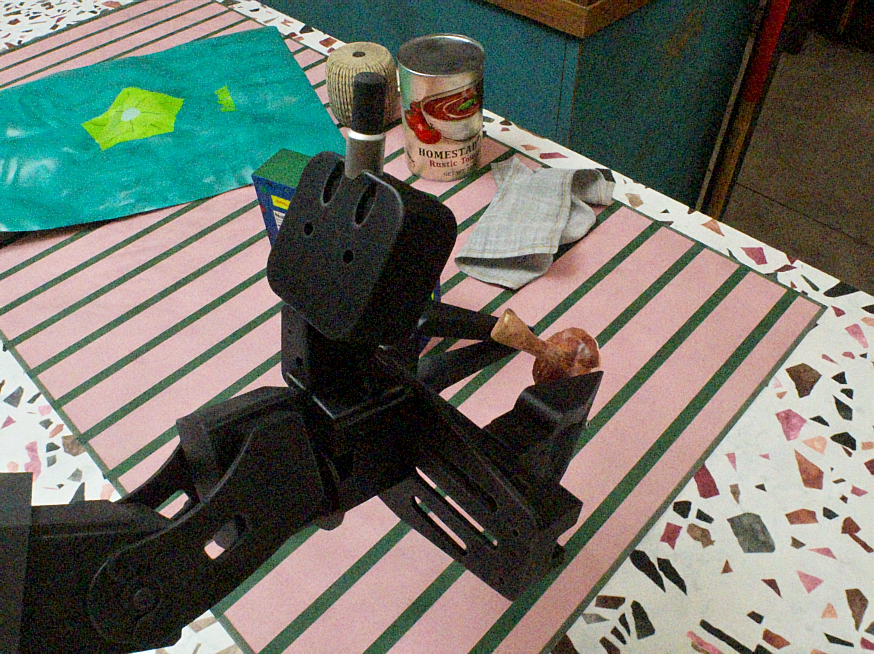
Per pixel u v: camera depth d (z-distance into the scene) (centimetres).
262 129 73.1
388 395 23.0
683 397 49.9
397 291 19.2
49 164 70.5
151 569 18.4
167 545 18.7
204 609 19.3
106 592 18.0
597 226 62.8
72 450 48.6
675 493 44.9
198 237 63.5
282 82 79.5
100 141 74.3
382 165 19.5
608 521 43.7
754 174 194.5
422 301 20.2
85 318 57.1
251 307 57.3
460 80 60.1
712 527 43.4
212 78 82.1
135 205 65.7
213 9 96.4
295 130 73.2
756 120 126.3
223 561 19.7
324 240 19.9
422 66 61.0
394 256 18.5
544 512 22.2
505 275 58.2
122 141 72.5
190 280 59.7
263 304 57.5
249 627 40.0
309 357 21.3
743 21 112.7
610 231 62.3
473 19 93.2
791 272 58.3
